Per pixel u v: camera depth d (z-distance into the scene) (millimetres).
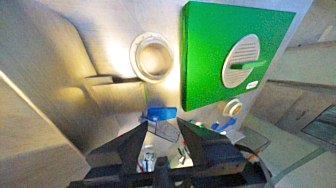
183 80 160
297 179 1256
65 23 72
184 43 126
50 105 50
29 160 112
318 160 1060
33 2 51
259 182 54
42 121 111
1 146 107
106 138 105
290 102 1038
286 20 170
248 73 199
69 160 111
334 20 1927
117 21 96
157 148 242
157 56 128
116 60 112
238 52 156
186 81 151
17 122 102
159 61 132
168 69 103
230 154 57
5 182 91
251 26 146
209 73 160
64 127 56
